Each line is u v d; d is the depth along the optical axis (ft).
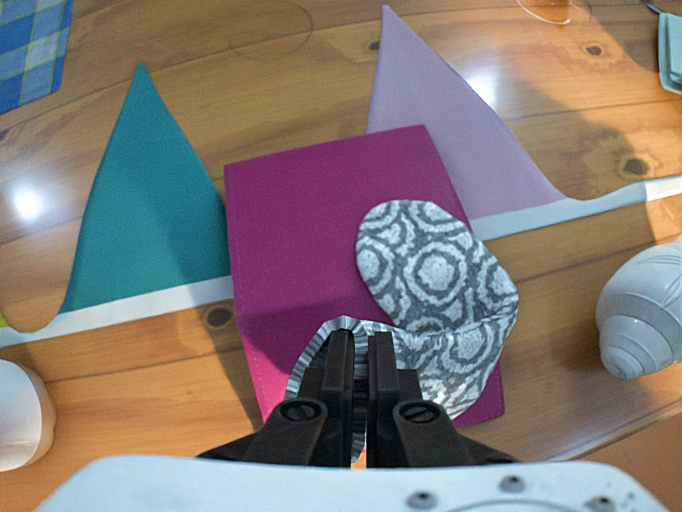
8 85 1.099
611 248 0.881
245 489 0.200
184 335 0.875
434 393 0.661
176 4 1.132
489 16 1.068
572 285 0.864
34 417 0.726
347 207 0.847
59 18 1.164
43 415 0.758
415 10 1.078
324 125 0.987
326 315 0.759
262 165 0.922
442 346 0.615
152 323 0.884
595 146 0.949
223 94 1.026
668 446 2.909
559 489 0.187
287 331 0.759
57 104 1.060
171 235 0.931
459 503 0.185
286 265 0.797
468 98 0.990
